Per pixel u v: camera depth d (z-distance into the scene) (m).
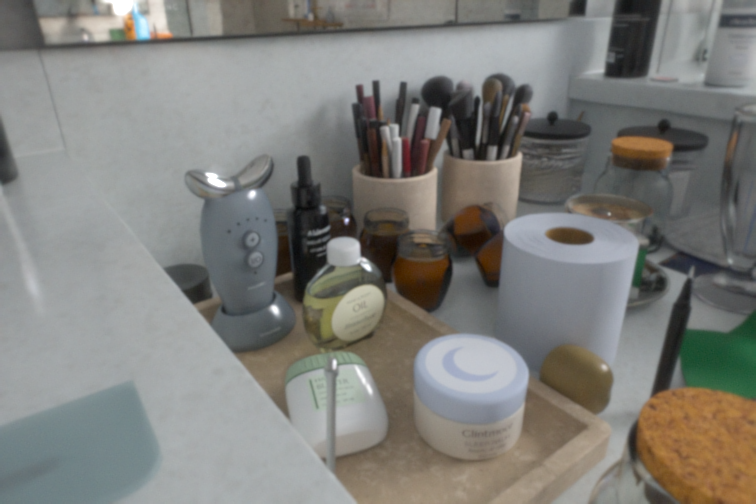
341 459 0.333
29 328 0.212
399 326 0.468
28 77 0.447
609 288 0.385
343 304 0.407
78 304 0.228
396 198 0.591
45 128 0.467
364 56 0.633
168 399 0.172
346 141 0.658
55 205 0.345
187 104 0.531
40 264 0.265
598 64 0.911
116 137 0.503
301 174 0.461
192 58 0.519
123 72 0.488
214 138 0.559
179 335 0.205
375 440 0.331
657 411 0.209
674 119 0.775
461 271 0.583
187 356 0.193
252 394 0.173
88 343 0.202
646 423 0.203
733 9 0.703
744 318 0.487
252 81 0.562
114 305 0.227
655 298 0.500
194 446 0.153
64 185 0.385
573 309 0.384
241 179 0.409
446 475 0.320
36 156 0.463
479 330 0.478
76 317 0.219
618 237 0.413
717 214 0.702
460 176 0.659
